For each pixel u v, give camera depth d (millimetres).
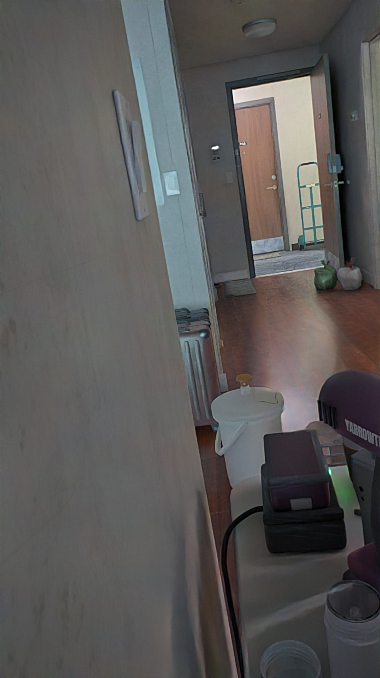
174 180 2721
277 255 7753
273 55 5706
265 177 7822
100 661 214
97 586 224
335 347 3501
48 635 168
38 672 157
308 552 612
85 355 257
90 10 420
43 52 263
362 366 3106
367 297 4623
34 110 234
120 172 450
